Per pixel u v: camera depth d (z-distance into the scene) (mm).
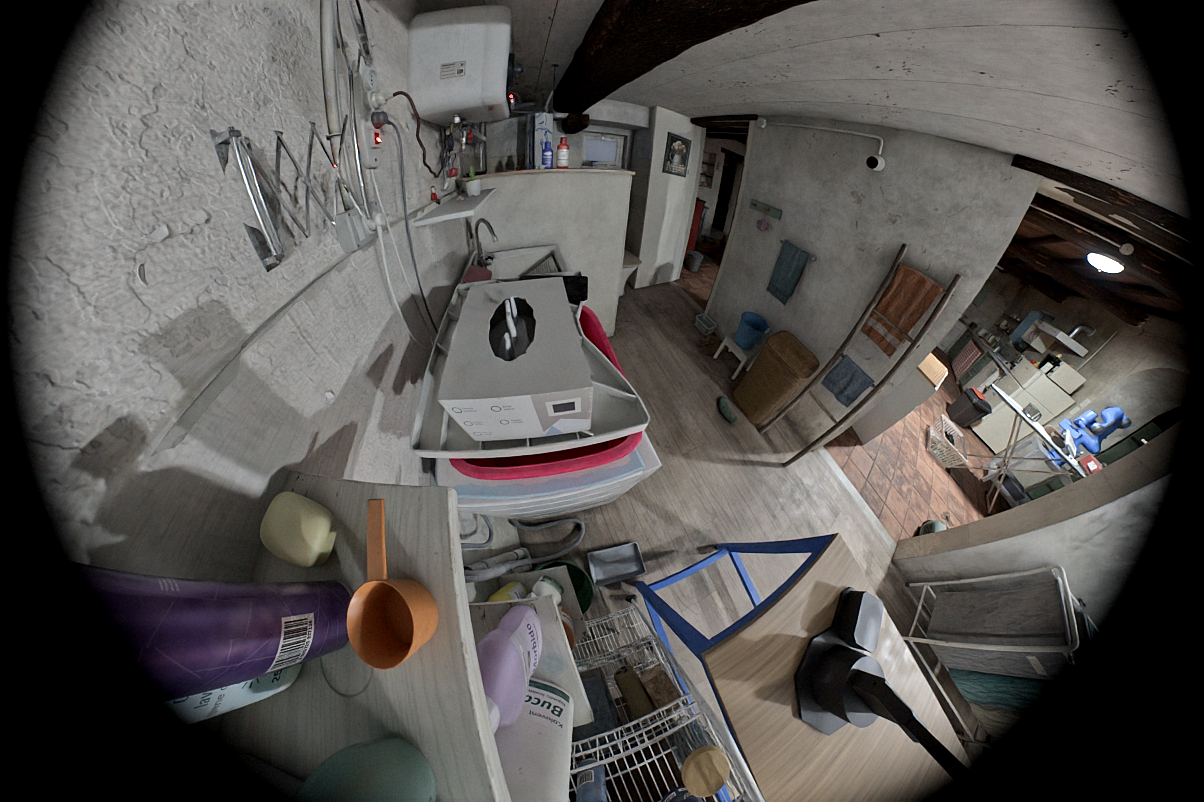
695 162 1985
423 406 268
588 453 386
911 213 361
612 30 351
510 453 241
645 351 1791
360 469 148
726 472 935
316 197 107
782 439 1045
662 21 270
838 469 726
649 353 1774
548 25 421
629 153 2090
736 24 210
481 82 373
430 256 596
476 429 219
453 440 242
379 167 296
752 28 282
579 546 628
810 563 155
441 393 180
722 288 1859
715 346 1838
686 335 1972
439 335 395
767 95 693
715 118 1384
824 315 944
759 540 547
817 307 992
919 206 316
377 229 273
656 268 2568
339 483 74
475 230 918
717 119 1376
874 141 417
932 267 308
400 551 58
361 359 232
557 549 604
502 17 260
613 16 298
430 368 328
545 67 800
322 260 174
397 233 385
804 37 215
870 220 579
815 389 984
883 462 602
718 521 695
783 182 1059
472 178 740
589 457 263
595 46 458
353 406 185
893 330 494
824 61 259
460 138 573
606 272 1549
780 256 1166
